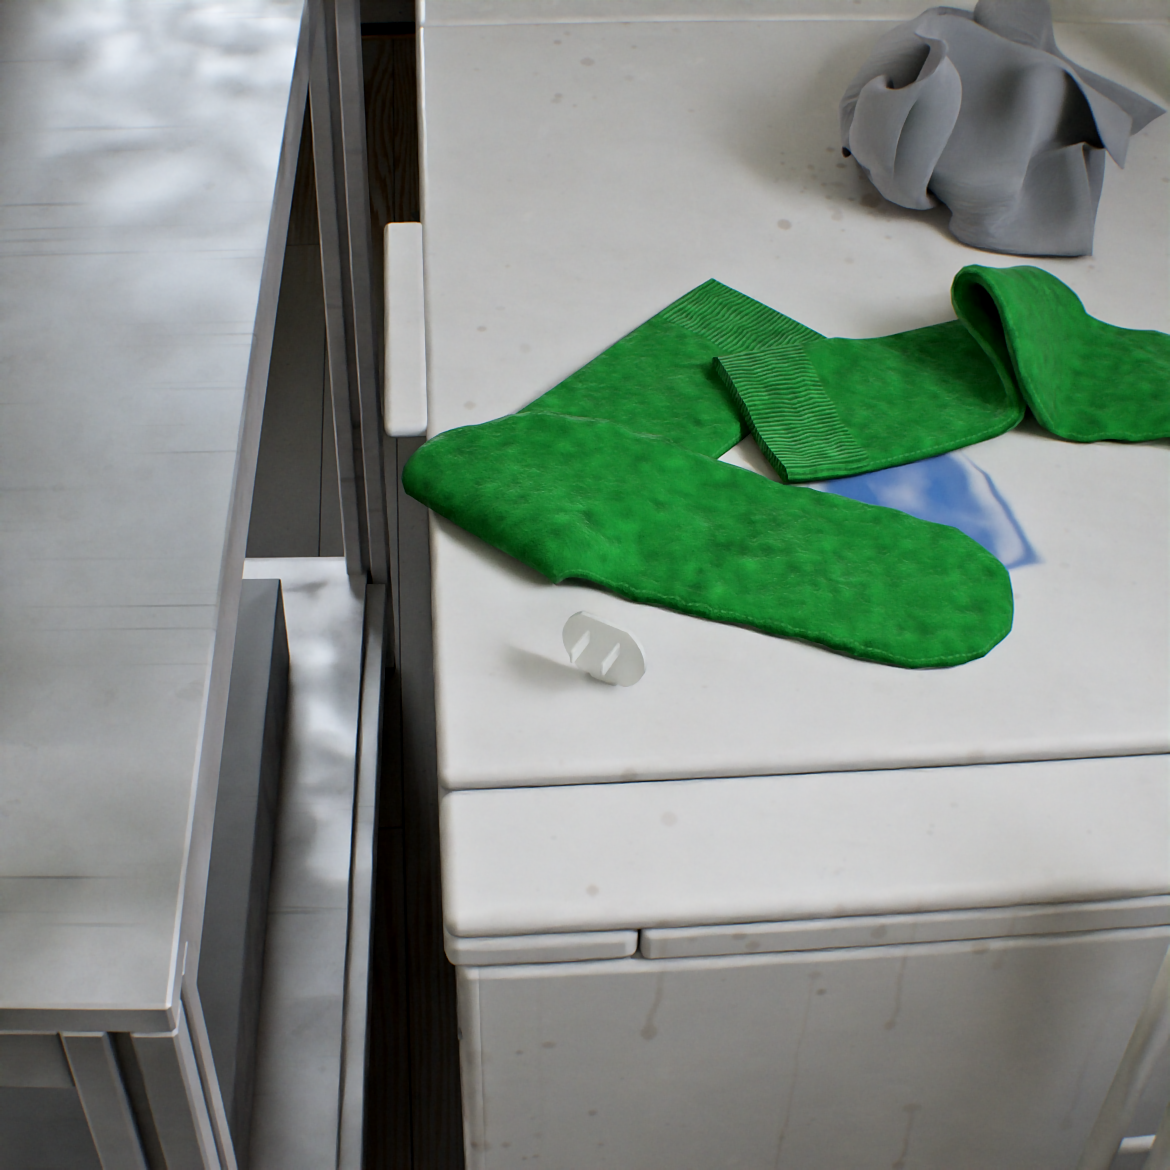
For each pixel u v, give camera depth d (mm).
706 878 706
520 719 755
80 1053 661
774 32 1136
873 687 770
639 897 700
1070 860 714
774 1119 798
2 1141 1363
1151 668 780
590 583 808
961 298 881
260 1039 1550
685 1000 734
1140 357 907
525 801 729
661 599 797
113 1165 713
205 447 842
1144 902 717
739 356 890
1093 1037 777
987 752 752
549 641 785
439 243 976
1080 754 756
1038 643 789
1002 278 870
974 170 962
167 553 795
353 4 1511
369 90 2860
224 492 822
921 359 906
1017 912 714
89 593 778
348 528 1884
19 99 1045
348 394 1775
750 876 707
